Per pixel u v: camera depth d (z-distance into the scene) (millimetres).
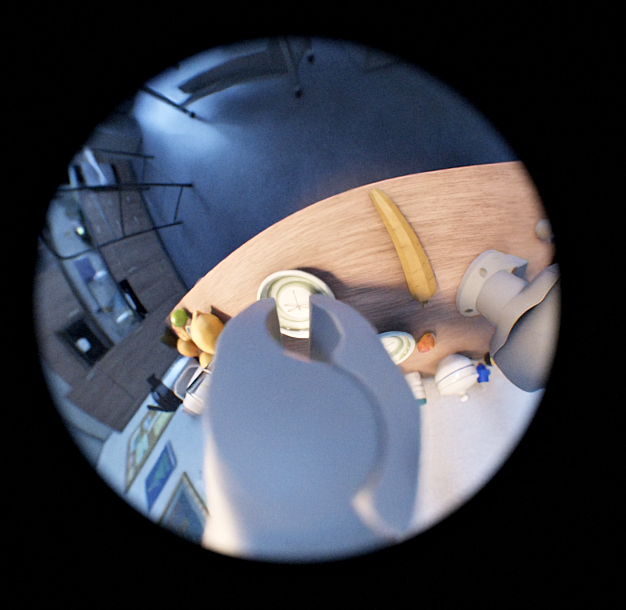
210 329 198
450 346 139
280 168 646
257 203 835
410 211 77
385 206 74
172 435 290
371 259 117
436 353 158
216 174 704
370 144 403
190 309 269
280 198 786
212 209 912
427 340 131
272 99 276
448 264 85
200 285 205
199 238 1122
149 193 821
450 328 123
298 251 133
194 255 1272
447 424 97
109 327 653
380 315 149
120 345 588
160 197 859
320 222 111
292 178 681
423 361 178
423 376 208
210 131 434
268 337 52
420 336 148
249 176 706
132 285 832
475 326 100
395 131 281
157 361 942
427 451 83
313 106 299
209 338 195
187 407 280
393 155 397
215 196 833
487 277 53
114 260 608
